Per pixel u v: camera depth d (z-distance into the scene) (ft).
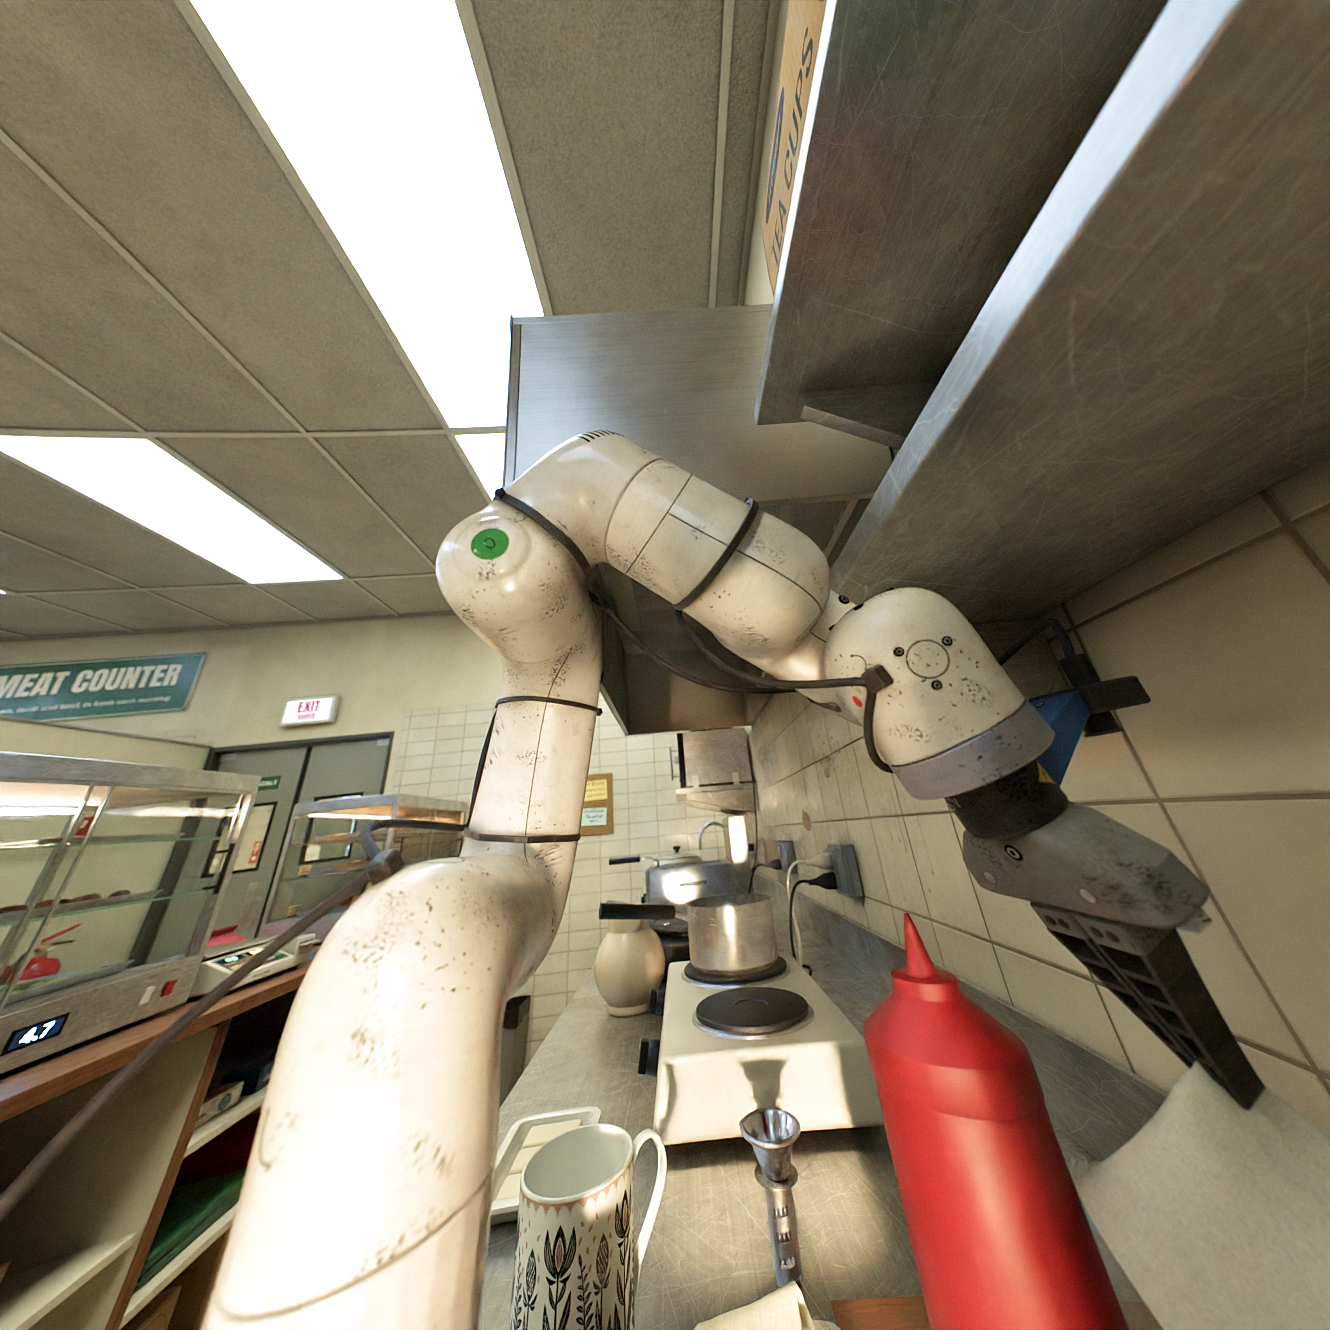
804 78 1.494
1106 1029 1.539
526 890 0.870
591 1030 2.817
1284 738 1.048
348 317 5.874
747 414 2.579
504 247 5.277
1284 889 1.084
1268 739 1.071
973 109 1.322
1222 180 0.535
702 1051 1.809
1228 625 1.113
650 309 5.948
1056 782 0.829
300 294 5.654
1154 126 0.489
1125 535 1.152
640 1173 1.650
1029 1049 1.849
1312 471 0.987
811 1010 2.073
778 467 2.438
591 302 5.830
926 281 1.667
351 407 6.950
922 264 1.619
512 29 4.103
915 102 1.294
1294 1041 1.120
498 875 0.812
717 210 5.122
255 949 5.742
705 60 4.289
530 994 9.571
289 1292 0.529
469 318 5.897
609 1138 1.342
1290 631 1.024
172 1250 4.766
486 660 12.288
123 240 5.271
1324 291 0.662
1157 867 0.677
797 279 1.615
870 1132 1.757
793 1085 1.759
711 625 0.955
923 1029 0.850
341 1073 0.579
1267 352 0.731
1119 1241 0.723
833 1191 1.517
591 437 0.972
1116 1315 0.736
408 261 5.362
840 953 3.911
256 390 6.685
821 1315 1.199
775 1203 1.294
